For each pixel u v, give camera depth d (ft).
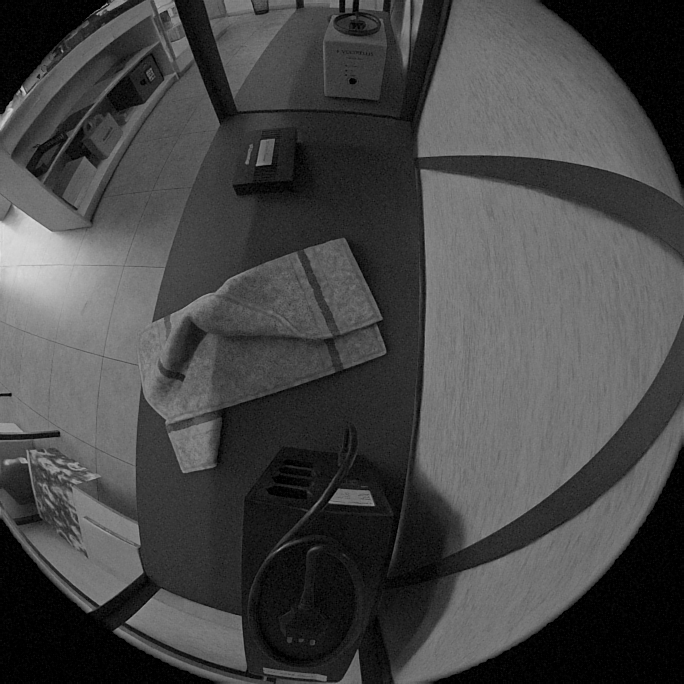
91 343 3.354
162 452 1.029
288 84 1.573
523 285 0.495
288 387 1.084
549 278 0.409
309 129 1.433
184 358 1.104
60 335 3.395
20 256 3.888
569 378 0.333
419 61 1.007
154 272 3.589
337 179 1.332
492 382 0.582
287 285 1.173
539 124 0.374
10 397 3.092
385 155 1.372
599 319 0.278
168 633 1.182
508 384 0.515
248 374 1.094
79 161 3.366
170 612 1.645
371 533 0.491
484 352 0.642
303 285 1.172
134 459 2.958
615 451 0.181
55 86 1.607
